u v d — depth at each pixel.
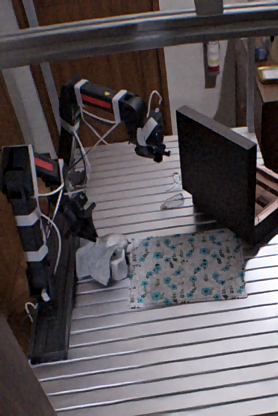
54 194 1.417
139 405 1.260
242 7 0.555
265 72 2.243
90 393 1.286
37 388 0.595
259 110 2.195
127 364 1.339
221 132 1.368
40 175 1.309
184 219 1.709
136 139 1.415
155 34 0.552
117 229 1.690
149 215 1.730
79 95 1.382
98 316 1.457
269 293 1.482
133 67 2.993
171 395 1.289
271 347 1.369
